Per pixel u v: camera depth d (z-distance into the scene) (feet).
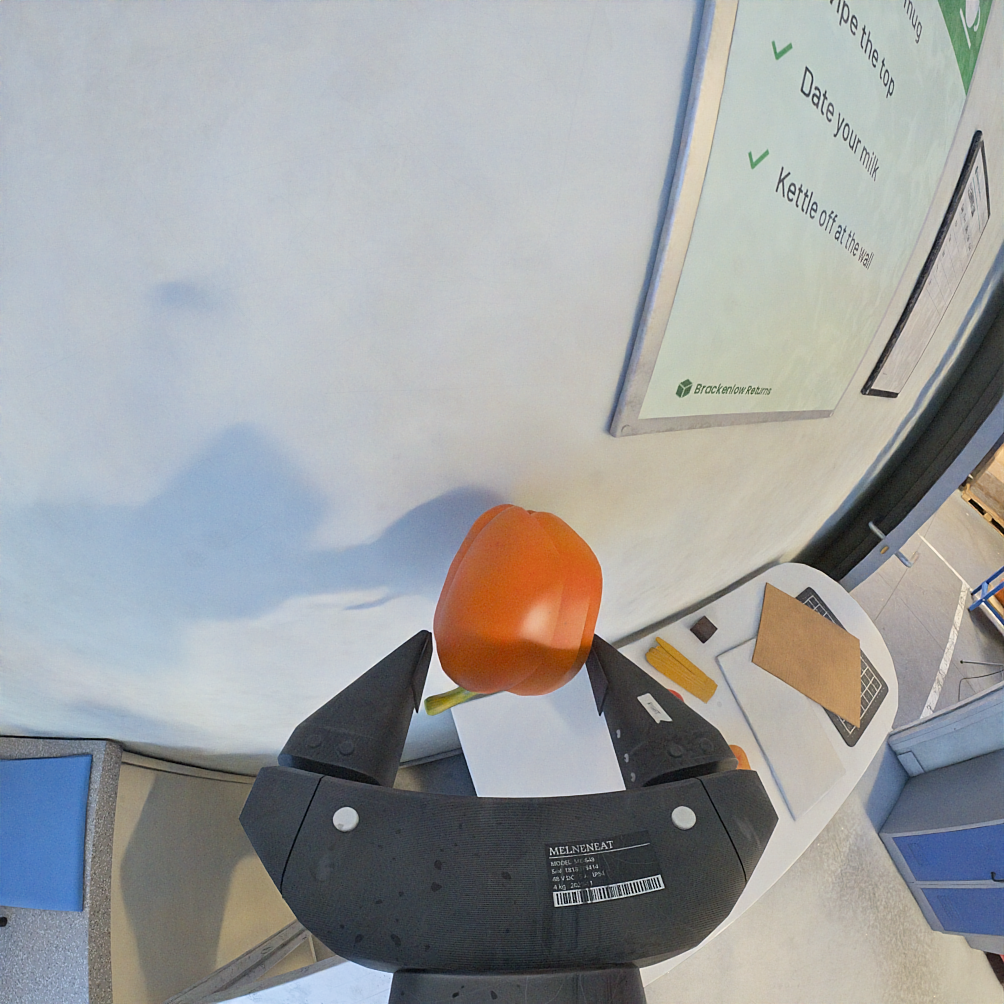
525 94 0.206
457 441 0.485
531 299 0.375
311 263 0.265
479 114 0.213
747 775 0.188
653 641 1.637
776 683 1.401
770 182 0.296
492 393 0.451
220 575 0.483
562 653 0.391
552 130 0.239
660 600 1.457
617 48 0.178
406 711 0.322
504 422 0.491
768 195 0.311
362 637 0.776
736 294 0.424
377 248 0.280
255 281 0.253
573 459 0.594
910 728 2.690
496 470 0.550
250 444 0.366
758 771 1.077
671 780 0.227
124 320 0.207
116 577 0.386
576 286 0.379
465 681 0.372
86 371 0.210
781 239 0.368
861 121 0.219
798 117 0.224
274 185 0.201
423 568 0.661
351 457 0.439
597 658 0.409
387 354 0.364
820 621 1.680
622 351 0.470
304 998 0.356
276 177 0.196
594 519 0.752
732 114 0.225
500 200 0.283
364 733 0.260
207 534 0.421
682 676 1.450
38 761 0.558
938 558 6.263
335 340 0.330
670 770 0.224
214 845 1.193
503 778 1.119
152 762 1.098
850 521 3.748
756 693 1.370
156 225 0.171
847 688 1.311
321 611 0.649
